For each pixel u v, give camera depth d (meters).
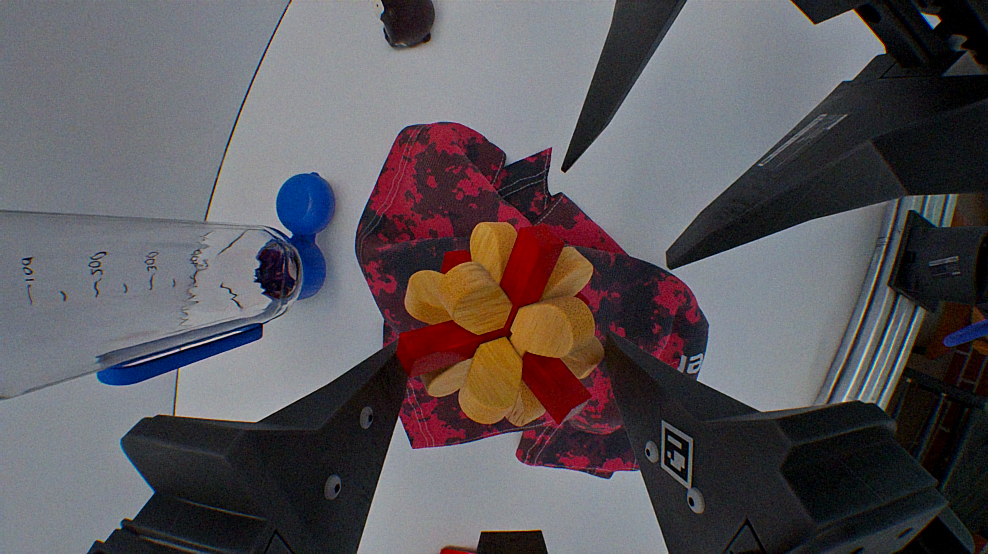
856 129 0.059
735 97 0.249
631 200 0.261
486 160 0.256
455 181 0.236
